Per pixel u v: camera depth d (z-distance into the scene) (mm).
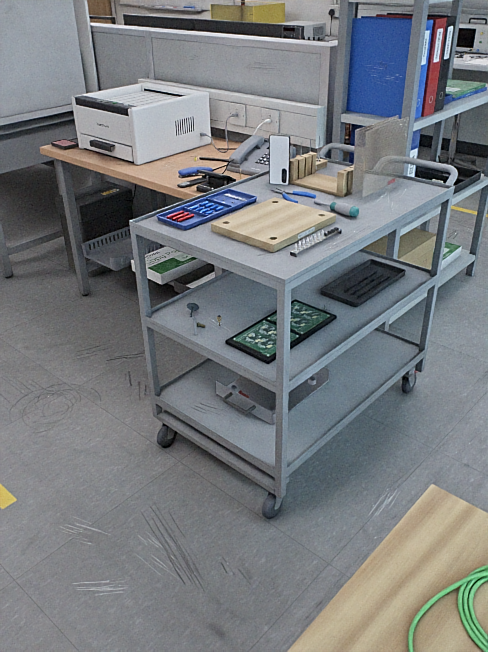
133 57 2950
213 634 1524
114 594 1625
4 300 3031
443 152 5078
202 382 2085
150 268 2685
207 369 2149
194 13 6359
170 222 1699
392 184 1967
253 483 1955
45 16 2884
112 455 2076
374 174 1844
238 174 2281
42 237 3306
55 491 1942
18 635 1532
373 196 1875
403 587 725
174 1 6458
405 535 789
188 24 2985
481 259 3324
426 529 797
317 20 5443
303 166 1989
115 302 2992
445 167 1969
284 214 1701
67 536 1790
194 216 1753
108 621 1559
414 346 2248
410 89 2078
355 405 1964
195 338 1763
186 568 1689
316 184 1949
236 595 1615
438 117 2280
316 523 1813
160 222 1727
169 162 2430
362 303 1912
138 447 2108
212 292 2000
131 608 1589
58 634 1532
